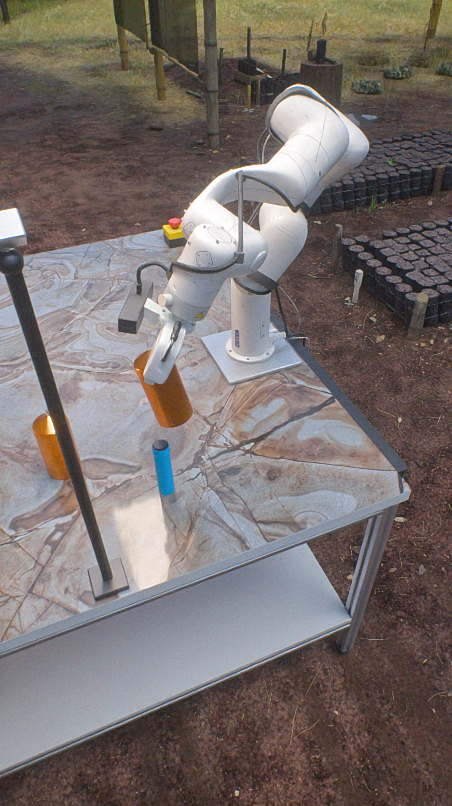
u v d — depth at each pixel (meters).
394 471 1.132
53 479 1.135
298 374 1.366
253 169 0.867
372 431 1.221
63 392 1.335
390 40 8.130
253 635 1.424
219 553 1.000
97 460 1.171
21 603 0.937
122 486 1.118
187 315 0.842
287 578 1.540
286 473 1.134
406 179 3.859
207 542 1.017
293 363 1.380
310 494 1.094
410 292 2.713
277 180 0.877
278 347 1.429
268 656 1.394
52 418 0.685
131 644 1.414
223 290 1.663
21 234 0.520
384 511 1.133
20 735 1.265
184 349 1.451
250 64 6.287
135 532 1.037
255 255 0.841
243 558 1.015
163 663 1.377
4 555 1.006
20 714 1.298
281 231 1.088
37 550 1.012
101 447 1.199
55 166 4.599
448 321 2.829
